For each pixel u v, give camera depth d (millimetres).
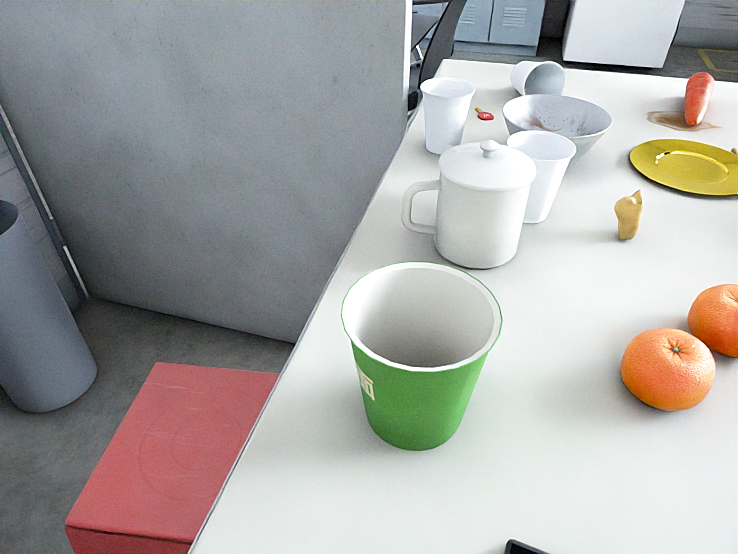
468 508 343
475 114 824
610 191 645
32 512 1100
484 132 774
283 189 1133
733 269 529
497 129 782
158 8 962
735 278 519
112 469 682
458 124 692
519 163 491
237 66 987
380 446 378
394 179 670
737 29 3348
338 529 333
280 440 382
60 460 1191
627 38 2988
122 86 1092
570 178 670
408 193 509
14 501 1118
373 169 1037
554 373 428
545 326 469
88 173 1279
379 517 338
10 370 1186
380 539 328
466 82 700
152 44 1011
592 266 534
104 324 1522
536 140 586
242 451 378
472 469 364
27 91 1176
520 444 379
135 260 1432
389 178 672
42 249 1415
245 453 374
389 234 578
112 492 658
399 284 379
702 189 638
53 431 1249
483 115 813
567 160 543
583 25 3005
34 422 1268
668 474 360
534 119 737
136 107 1115
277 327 1429
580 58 3114
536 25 3182
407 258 545
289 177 1109
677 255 547
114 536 631
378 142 997
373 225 591
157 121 1121
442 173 489
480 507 343
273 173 1115
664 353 385
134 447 706
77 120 1185
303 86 972
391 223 594
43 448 1215
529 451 374
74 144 1233
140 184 1250
